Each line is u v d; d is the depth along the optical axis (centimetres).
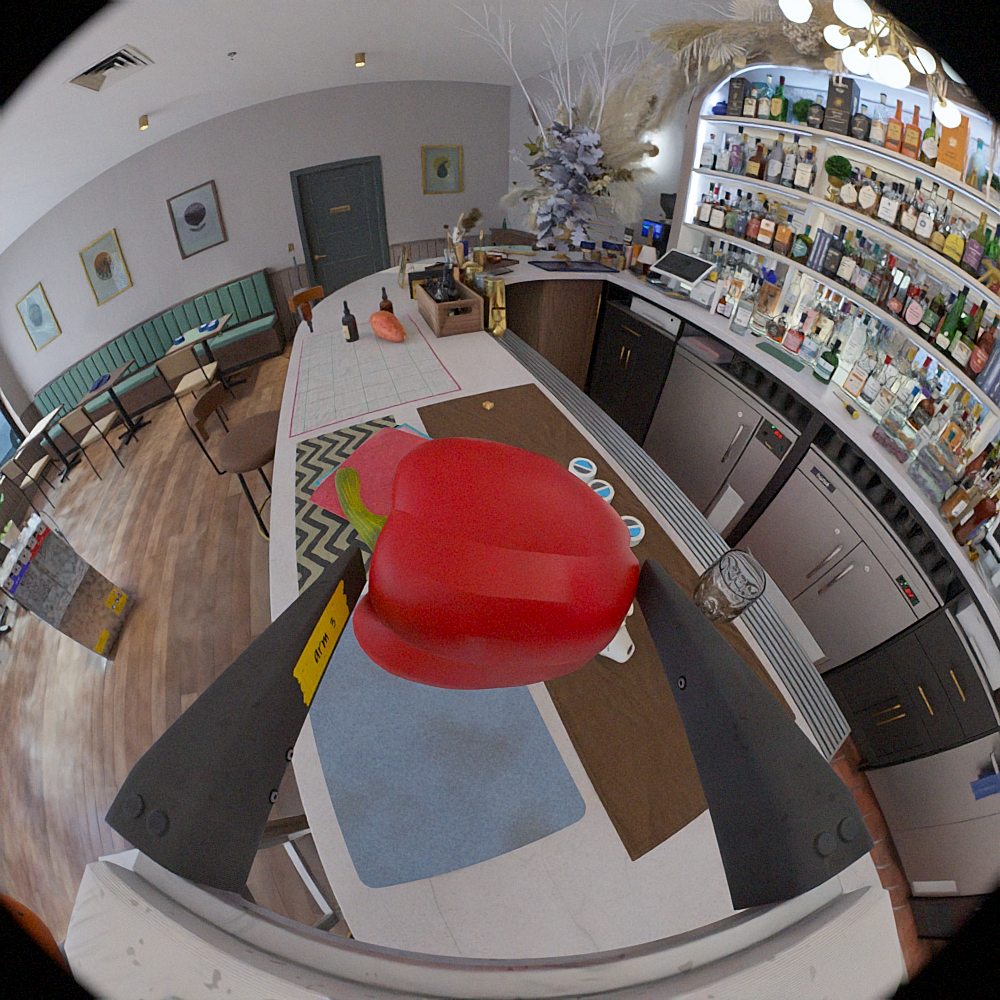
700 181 127.1
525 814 28.5
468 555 7.7
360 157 248.7
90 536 170.7
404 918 19.5
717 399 148.4
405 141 251.9
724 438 152.1
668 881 21.3
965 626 43.0
